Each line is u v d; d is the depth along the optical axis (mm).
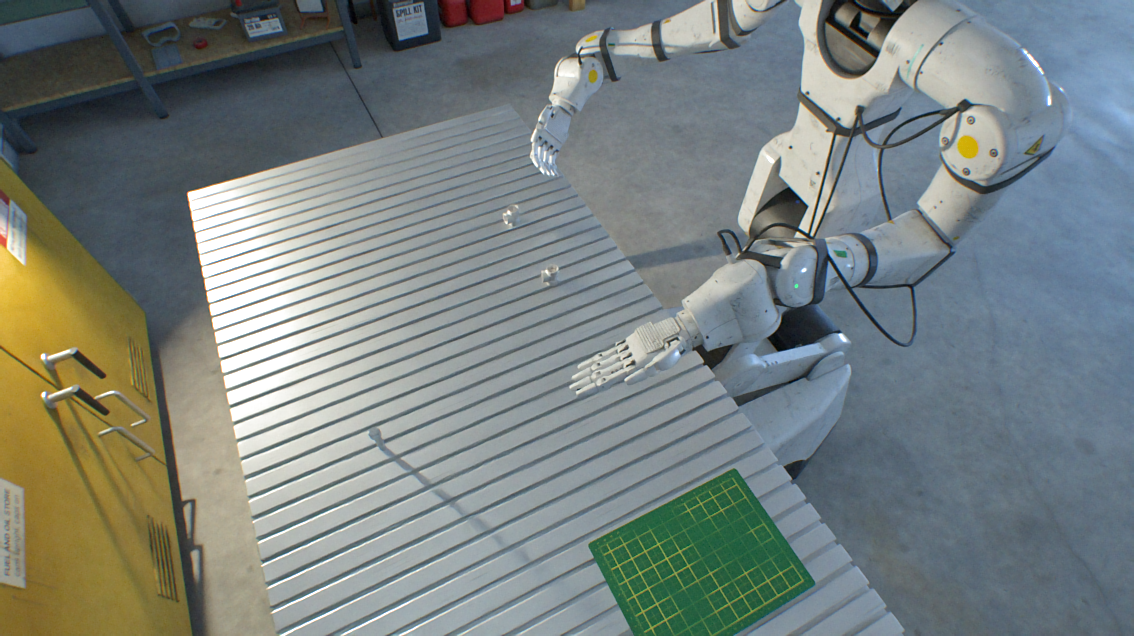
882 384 2022
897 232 876
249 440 1037
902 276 899
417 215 1371
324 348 1152
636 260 2334
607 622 878
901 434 1913
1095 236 2467
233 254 1291
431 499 982
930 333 2153
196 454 1829
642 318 1209
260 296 1224
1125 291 2291
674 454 1037
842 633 874
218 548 1666
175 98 2915
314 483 994
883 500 1783
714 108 2938
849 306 2219
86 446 1337
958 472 1839
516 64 3137
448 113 2873
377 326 1185
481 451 1034
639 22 3420
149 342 2068
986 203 770
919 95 3047
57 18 2732
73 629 1050
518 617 880
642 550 938
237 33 2852
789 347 1627
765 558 933
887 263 856
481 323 1194
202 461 1816
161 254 2309
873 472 1835
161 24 2894
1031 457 1873
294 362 1132
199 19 2902
